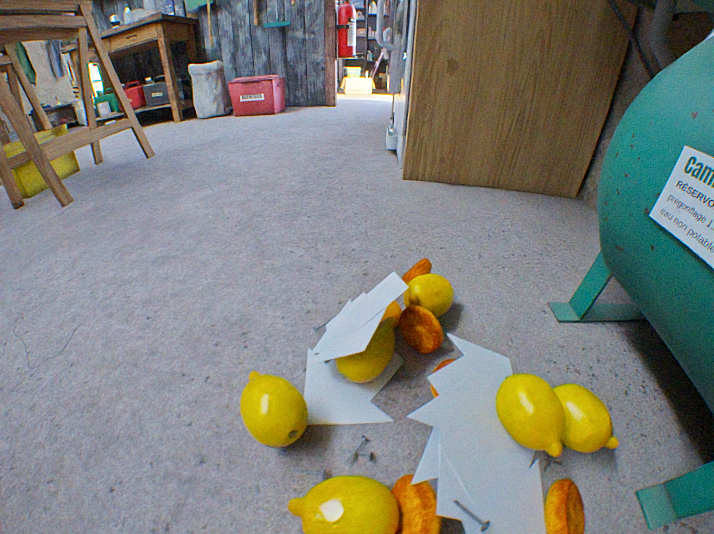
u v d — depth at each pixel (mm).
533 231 582
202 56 1960
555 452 181
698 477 136
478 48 557
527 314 380
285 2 1706
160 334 330
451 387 255
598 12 446
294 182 762
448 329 360
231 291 405
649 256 201
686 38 329
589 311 373
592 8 444
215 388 279
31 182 771
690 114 143
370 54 4828
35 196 786
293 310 381
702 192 136
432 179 787
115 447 207
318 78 2087
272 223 573
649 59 442
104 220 592
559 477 203
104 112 1866
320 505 159
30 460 168
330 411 267
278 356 320
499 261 485
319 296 405
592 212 700
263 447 234
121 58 1905
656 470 186
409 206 653
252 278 431
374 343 270
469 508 161
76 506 153
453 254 499
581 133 644
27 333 295
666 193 170
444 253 500
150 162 1002
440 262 478
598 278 326
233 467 215
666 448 201
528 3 472
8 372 238
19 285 378
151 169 918
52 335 301
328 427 255
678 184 158
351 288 420
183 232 541
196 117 2077
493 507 166
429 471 182
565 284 436
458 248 515
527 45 533
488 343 340
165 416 244
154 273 431
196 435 234
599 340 335
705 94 130
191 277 427
